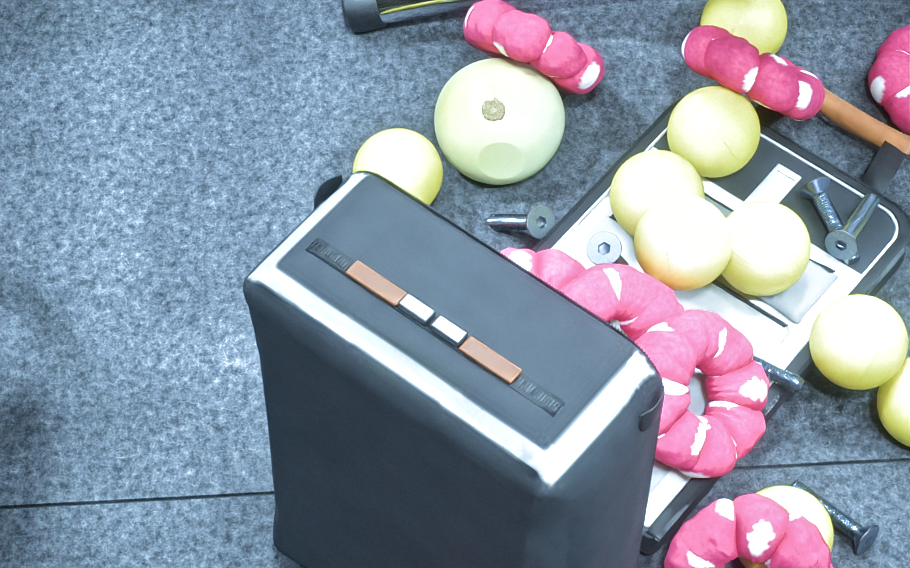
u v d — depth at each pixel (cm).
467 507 137.3
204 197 180.0
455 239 136.7
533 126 176.4
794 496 159.2
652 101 185.0
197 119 184.0
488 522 136.8
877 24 189.3
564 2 190.4
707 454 158.2
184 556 163.6
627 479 136.9
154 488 166.5
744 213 166.0
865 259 171.6
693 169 169.0
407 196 138.8
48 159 181.9
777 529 154.1
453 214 179.2
